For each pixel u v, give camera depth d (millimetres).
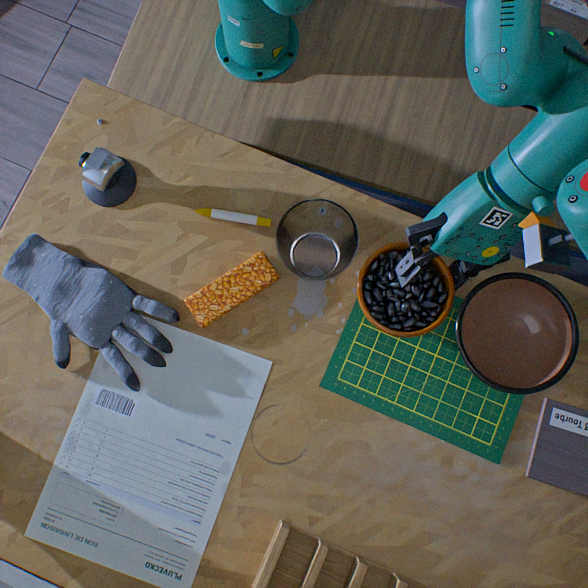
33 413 896
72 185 954
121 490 879
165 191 953
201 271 933
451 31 1090
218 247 939
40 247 925
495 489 883
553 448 885
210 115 1060
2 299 923
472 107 1067
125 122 971
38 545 866
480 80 690
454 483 884
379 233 945
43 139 1856
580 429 889
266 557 843
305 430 895
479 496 882
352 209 951
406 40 1087
